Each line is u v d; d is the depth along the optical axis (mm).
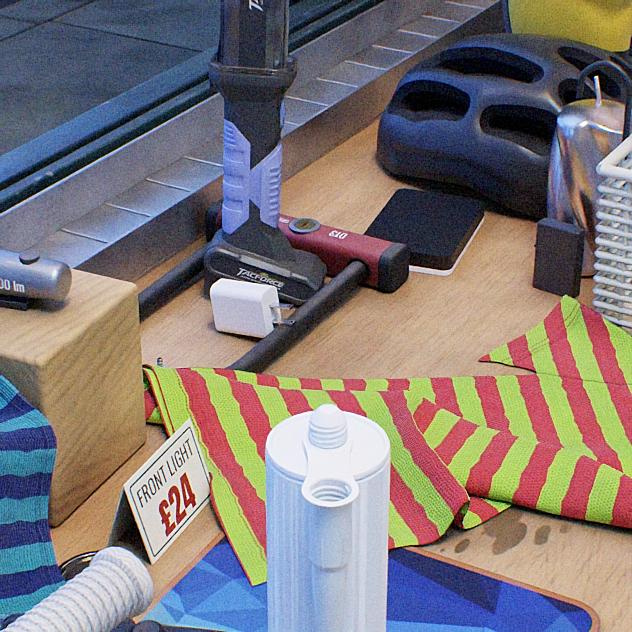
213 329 1187
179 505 964
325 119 1460
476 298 1229
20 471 899
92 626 679
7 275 950
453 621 887
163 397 1060
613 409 1083
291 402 1063
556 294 1234
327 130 1469
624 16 1501
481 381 1116
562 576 928
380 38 1747
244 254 1205
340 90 1613
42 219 1304
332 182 1423
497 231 1333
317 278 1213
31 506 912
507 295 1233
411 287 1245
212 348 1162
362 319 1200
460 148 1349
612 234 1117
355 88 1504
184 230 1298
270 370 1134
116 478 1016
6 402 926
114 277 1227
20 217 1278
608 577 927
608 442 1045
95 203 1362
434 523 959
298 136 1424
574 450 1025
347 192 1403
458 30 1665
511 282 1252
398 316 1204
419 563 933
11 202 1365
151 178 1416
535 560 941
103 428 993
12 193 1365
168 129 1431
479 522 971
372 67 1669
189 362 1145
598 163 1210
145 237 1251
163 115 1532
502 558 943
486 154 1335
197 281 1255
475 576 922
